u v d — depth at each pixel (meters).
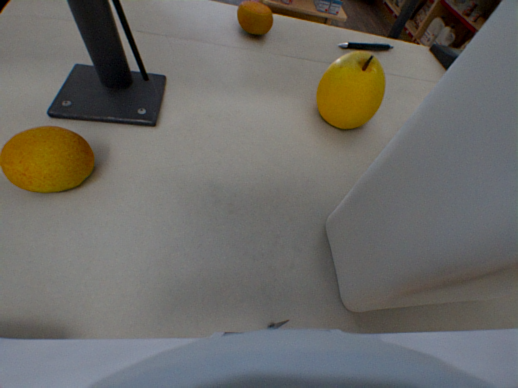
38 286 0.161
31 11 0.320
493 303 0.229
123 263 0.180
